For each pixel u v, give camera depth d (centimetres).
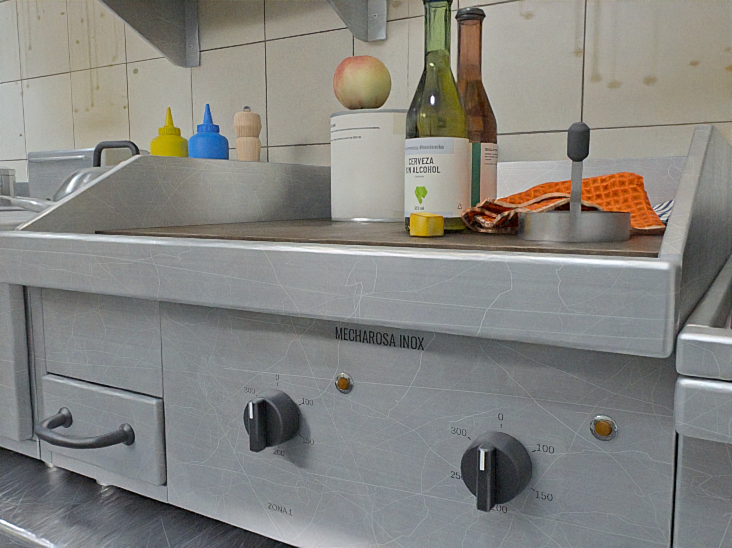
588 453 39.3
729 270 58.9
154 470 59.0
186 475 58.0
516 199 64.9
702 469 36.1
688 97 90.8
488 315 38.0
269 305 46.5
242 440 54.0
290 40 124.3
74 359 64.7
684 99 91.0
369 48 115.8
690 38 89.9
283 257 45.4
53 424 63.0
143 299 58.6
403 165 90.3
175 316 56.6
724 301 43.6
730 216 71.9
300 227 76.9
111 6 121.8
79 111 158.4
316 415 49.7
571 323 35.5
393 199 90.5
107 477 63.9
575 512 40.1
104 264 55.4
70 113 160.3
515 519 42.2
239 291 47.8
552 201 57.8
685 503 36.8
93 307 62.3
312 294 44.4
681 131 91.6
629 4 93.4
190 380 56.5
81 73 156.6
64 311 64.8
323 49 120.7
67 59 158.8
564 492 40.3
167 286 51.7
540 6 99.8
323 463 49.9
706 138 44.8
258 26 127.9
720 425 32.3
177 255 50.8
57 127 163.4
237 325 53.0
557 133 100.5
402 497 46.5
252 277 47.0
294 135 126.1
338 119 92.5
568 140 49.1
